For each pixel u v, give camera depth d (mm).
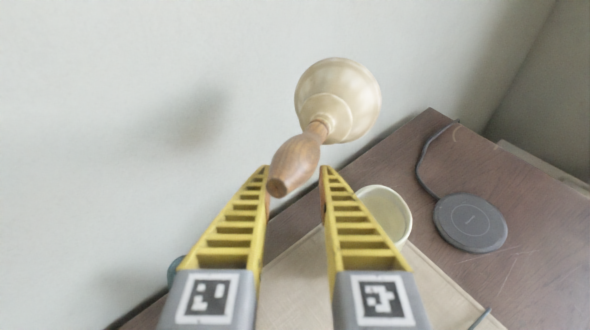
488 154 529
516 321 373
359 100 254
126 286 408
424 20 462
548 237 431
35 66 210
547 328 365
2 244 270
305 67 368
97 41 223
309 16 326
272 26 305
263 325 396
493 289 397
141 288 430
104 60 233
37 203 267
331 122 230
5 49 195
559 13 771
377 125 573
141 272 410
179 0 240
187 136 322
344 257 121
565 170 967
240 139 373
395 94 544
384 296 105
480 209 458
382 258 121
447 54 575
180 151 329
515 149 950
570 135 901
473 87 770
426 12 452
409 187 505
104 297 394
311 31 340
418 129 582
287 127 415
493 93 906
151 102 276
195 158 347
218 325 97
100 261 353
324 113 232
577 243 422
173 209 375
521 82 932
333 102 232
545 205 461
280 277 432
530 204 464
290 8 306
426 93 621
